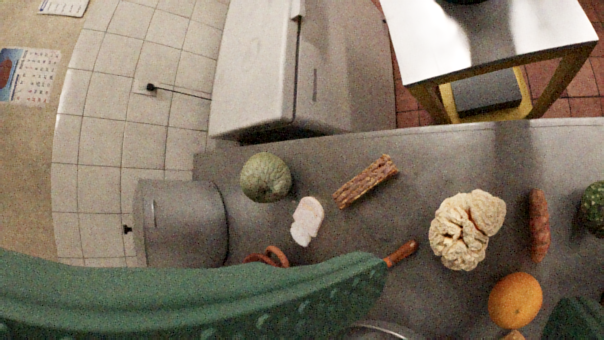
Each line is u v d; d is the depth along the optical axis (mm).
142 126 793
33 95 406
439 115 534
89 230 600
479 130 207
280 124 596
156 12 778
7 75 279
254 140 935
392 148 292
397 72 1153
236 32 805
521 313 101
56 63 468
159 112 848
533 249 135
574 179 115
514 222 167
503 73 566
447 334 195
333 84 710
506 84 561
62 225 511
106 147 678
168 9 820
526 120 163
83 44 550
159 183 585
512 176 175
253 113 626
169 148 886
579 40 119
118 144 717
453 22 290
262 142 995
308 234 384
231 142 1120
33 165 428
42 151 461
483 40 255
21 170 380
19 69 326
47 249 438
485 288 177
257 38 661
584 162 105
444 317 205
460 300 196
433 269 231
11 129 336
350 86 787
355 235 324
